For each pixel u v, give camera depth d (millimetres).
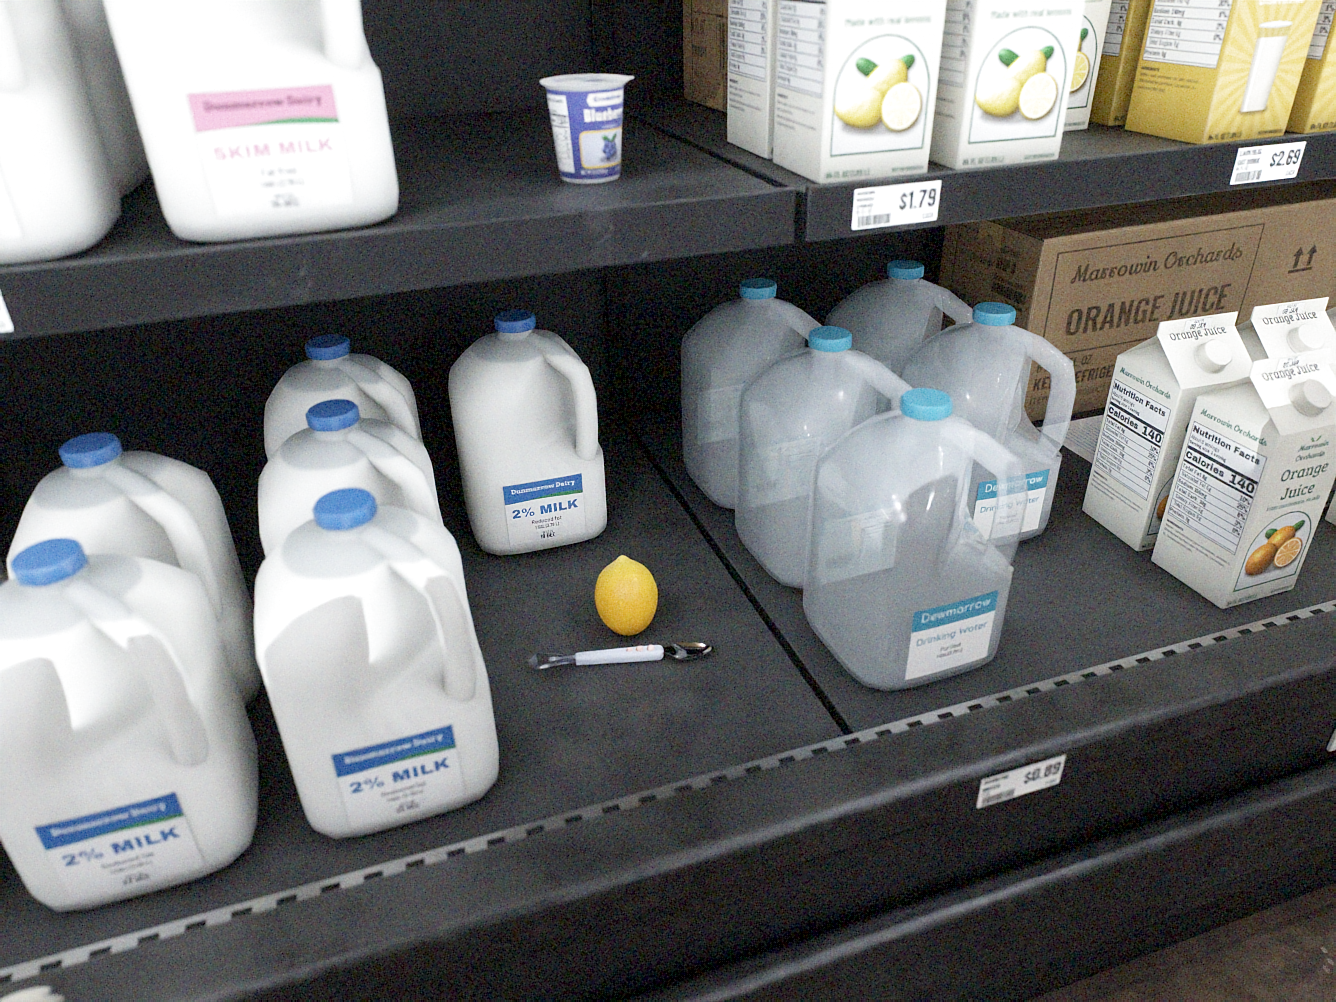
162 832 657
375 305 1188
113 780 637
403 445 842
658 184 755
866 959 754
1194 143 841
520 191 746
